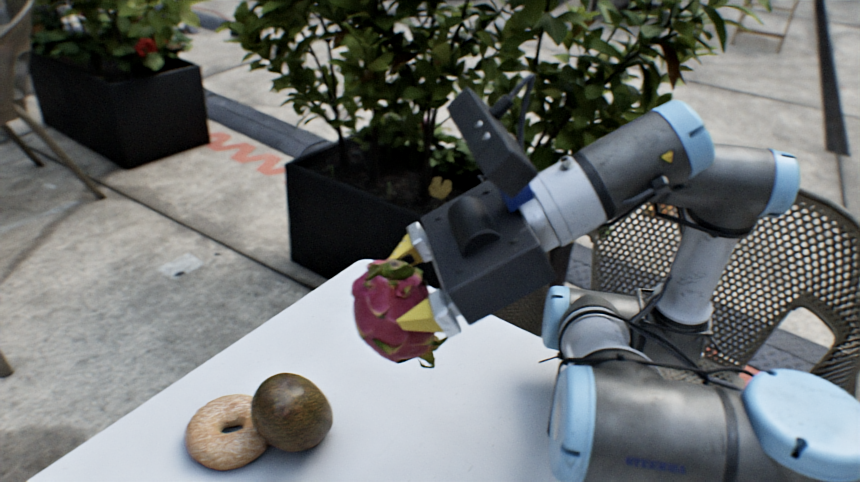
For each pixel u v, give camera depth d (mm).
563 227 481
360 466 625
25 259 2115
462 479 619
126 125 2641
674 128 466
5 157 2755
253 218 2446
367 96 1777
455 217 505
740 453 426
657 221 1236
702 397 452
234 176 2743
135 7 2284
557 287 709
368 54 1649
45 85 2907
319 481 607
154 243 2250
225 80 3840
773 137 3603
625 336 642
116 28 2587
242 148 2999
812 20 6828
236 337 1850
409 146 2129
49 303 1927
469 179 2036
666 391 455
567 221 479
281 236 2346
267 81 3876
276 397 585
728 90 4352
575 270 2222
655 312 670
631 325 627
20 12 2163
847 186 3075
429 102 1711
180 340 1823
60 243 2211
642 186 474
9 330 1812
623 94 1404
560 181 481
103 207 2443
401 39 1679
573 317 642
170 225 2362
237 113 3260
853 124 3893
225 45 4501
